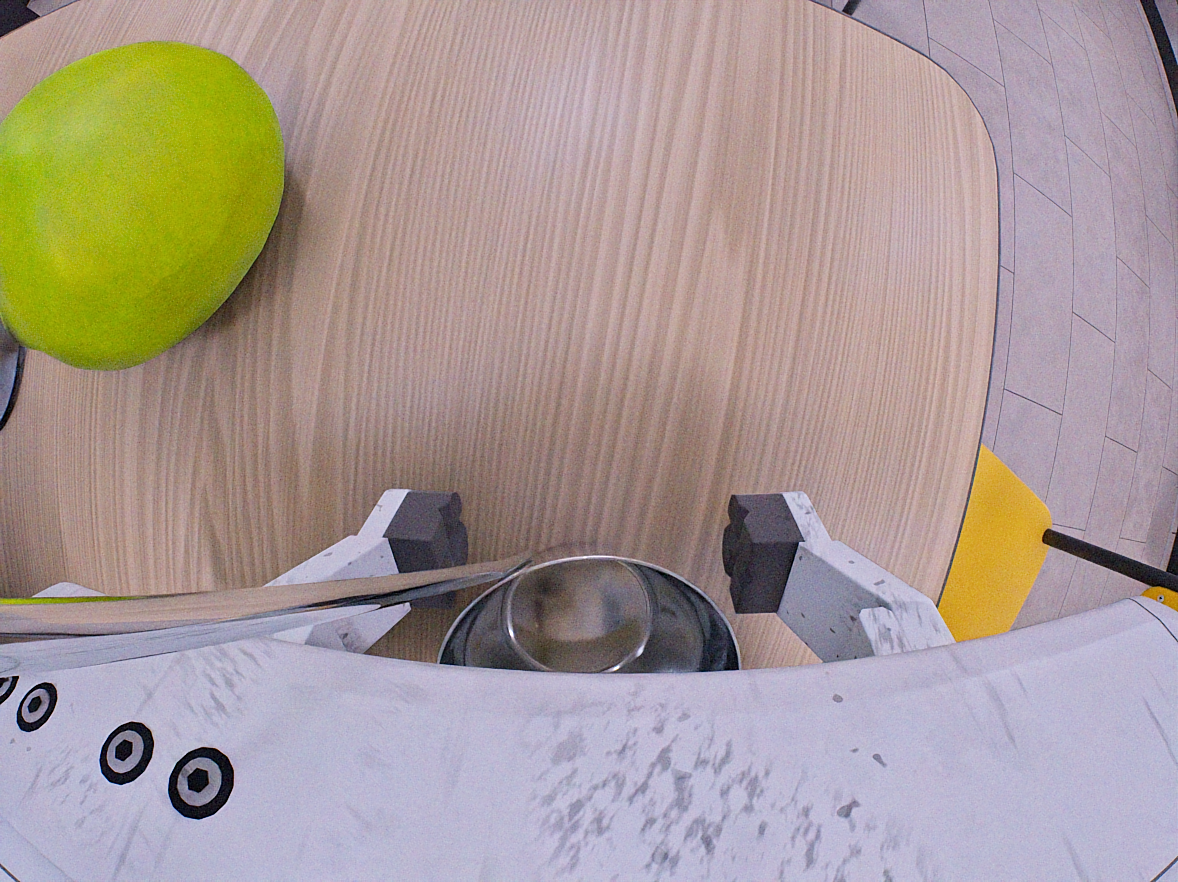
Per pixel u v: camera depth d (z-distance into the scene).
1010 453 0.952
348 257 0.103
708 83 0.104
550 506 0.113
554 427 0.111
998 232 0.115
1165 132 0.905
